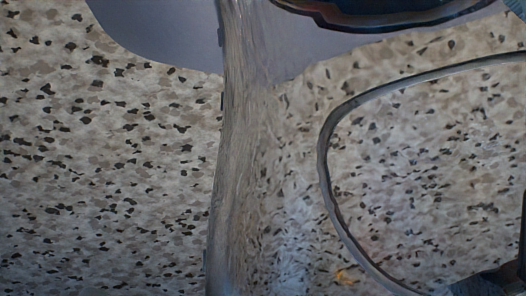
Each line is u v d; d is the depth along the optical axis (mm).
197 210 328
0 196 310
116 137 295
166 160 306
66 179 307
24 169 301
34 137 290
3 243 330
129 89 279
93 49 265
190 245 344
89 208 320
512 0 95
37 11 253
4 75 269
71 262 344
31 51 263
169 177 312
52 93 277
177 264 352
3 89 273
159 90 281
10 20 254
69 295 360
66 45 263
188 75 277
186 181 315
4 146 292
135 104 284
